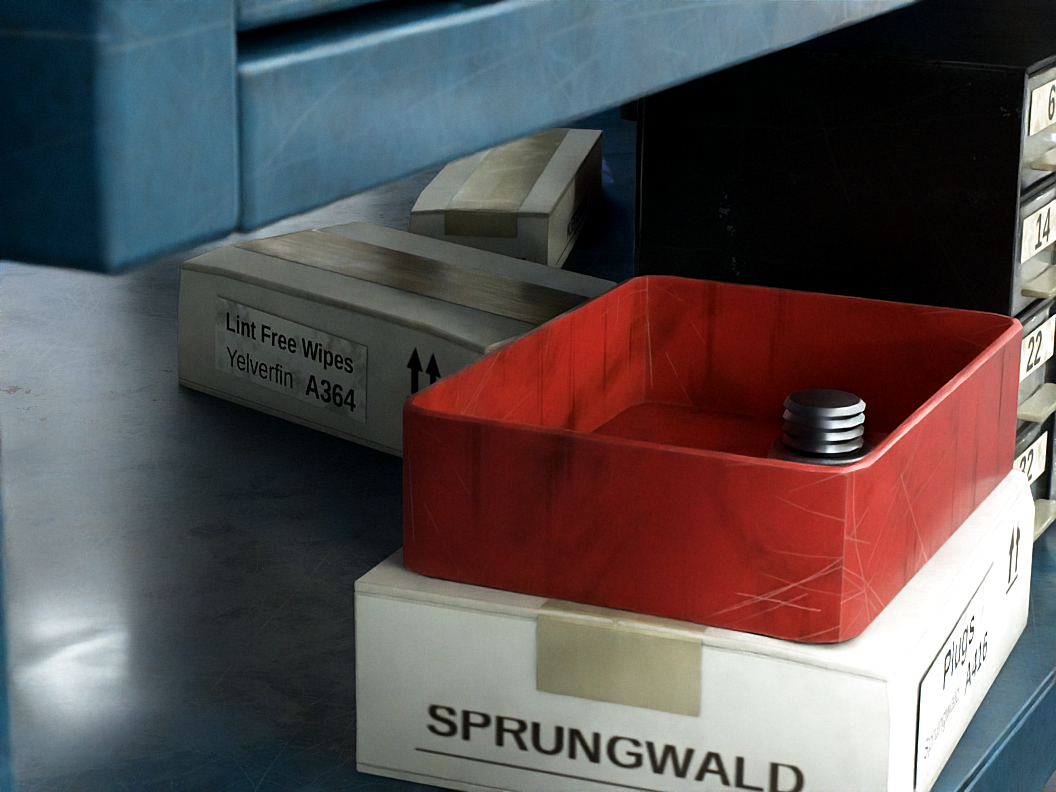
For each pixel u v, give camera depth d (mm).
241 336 1103
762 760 698
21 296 1300
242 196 318
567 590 716
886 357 859
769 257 922
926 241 894
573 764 720
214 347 1121
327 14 357
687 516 695
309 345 1070
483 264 1118
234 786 739
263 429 1081
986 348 797
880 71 886
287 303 1077
